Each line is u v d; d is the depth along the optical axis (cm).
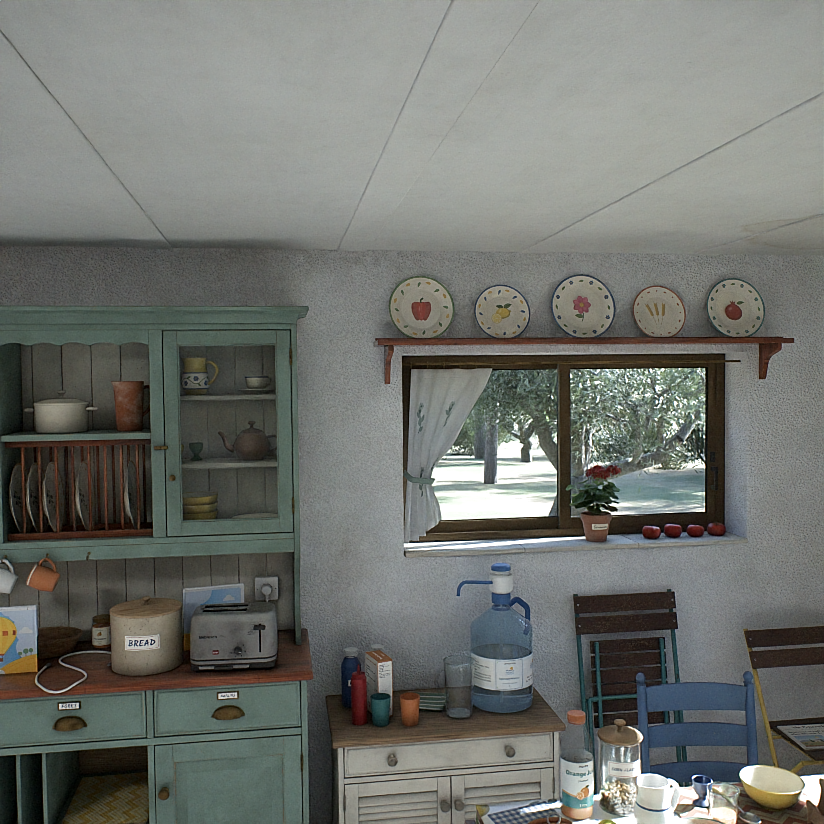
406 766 293.7
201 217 257.8
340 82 141.6
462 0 109.7
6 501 287.8
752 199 240.4
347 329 326.8
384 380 328.8
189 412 316.7
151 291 315.3
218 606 290.2
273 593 321.3
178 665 284.9
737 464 360.9
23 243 302.5
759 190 228.7
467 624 338.3
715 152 186.4
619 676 339.9
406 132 168.4
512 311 333.9
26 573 310.2
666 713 339.6
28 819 278.3
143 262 314.5
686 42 126.4
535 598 342.2
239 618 279.0
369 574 331.8
